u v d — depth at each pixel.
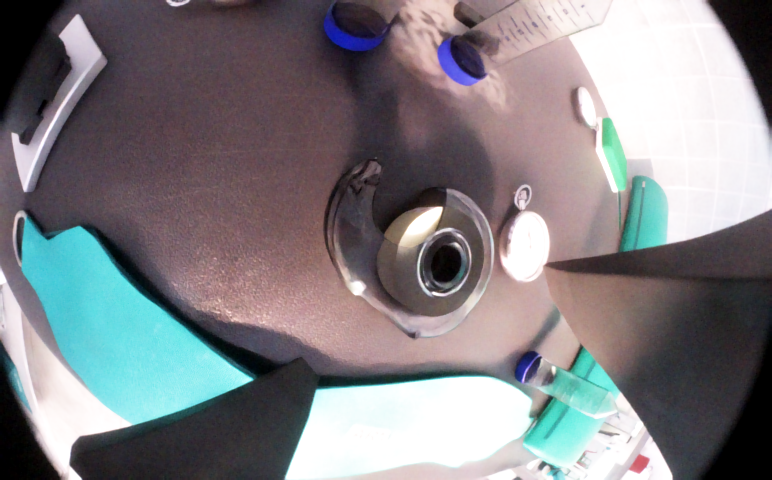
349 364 0.130
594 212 0.252
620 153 0.244
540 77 0.184
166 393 0.081
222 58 0.084
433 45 0.131
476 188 0.154
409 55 0.125
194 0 0.066
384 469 0.146
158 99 0.074
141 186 0.077
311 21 0.099
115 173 0.069
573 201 0.220
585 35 0.270
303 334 0.118
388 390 0.135
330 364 0.125
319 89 0.108
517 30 0.080
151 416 0.075
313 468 0.120
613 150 0.226
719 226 0.225
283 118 0.103
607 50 0.259
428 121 0.135
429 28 0.129
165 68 0.071
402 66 0.124
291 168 0.108
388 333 0.138
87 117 0.052
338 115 0.114
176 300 0.090
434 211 0.115
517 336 0.196
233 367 0.094
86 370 0.053
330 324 0.123
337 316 0.125
